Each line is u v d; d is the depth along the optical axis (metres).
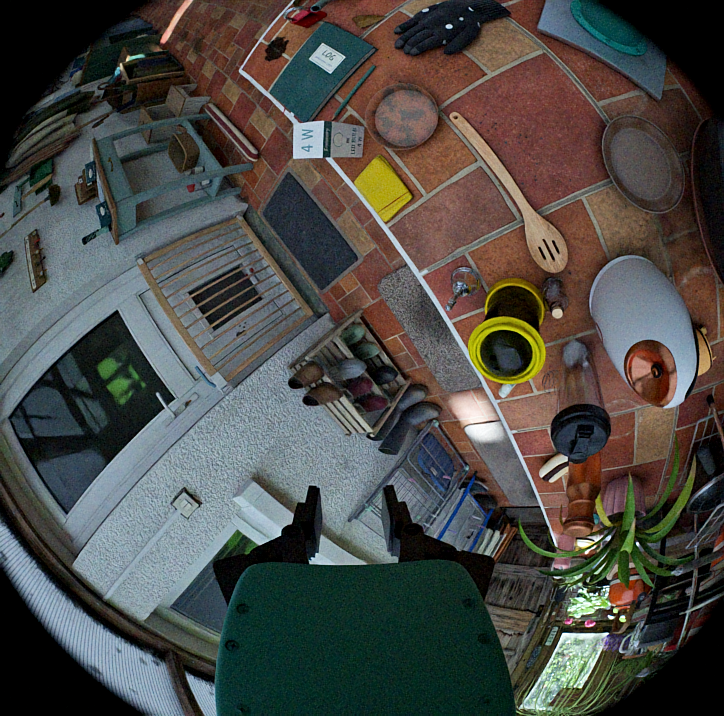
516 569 1.629
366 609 0.063
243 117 0.961
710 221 0.086
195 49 0.569
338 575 0.082
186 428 1.025
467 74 0.208
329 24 0.180
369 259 1.235
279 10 0.363
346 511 1.339
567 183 0.252
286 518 1.050
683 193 0.125
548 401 0.489
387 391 1.774
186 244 1.189
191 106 0.864
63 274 0.583
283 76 0.291
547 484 0.636
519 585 1.479
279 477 1.162
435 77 0.232
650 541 0.299
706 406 0.230
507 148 0.268
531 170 0.271
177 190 1.064
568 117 0.182
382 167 0.370
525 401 0.523
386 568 0.087
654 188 0.160
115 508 0.603
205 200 1.150
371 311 1.433
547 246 0.329
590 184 0.231
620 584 0.343
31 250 0.388
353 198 1.064
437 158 0.331
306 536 0.119
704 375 0.220
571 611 0.829
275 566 0.083
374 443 1.597
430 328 1.294
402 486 1.654
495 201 0.332
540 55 0.126
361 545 1.326
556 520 0.720
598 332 0.292
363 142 0.363
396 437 1.536
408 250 0.464
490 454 1.626
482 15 0.100
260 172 1.183
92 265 0.710
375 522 1.438
